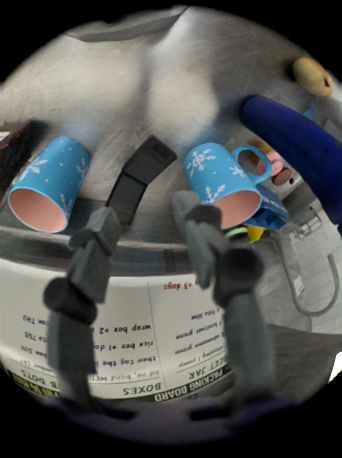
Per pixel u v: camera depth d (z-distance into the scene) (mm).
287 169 241
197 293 266
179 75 100
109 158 198
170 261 292
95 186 242
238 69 82
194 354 184
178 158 223
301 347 141
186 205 56
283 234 718
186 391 124
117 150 189
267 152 185
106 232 57
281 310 359
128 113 141
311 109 91
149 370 141
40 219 145
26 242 165
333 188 52
